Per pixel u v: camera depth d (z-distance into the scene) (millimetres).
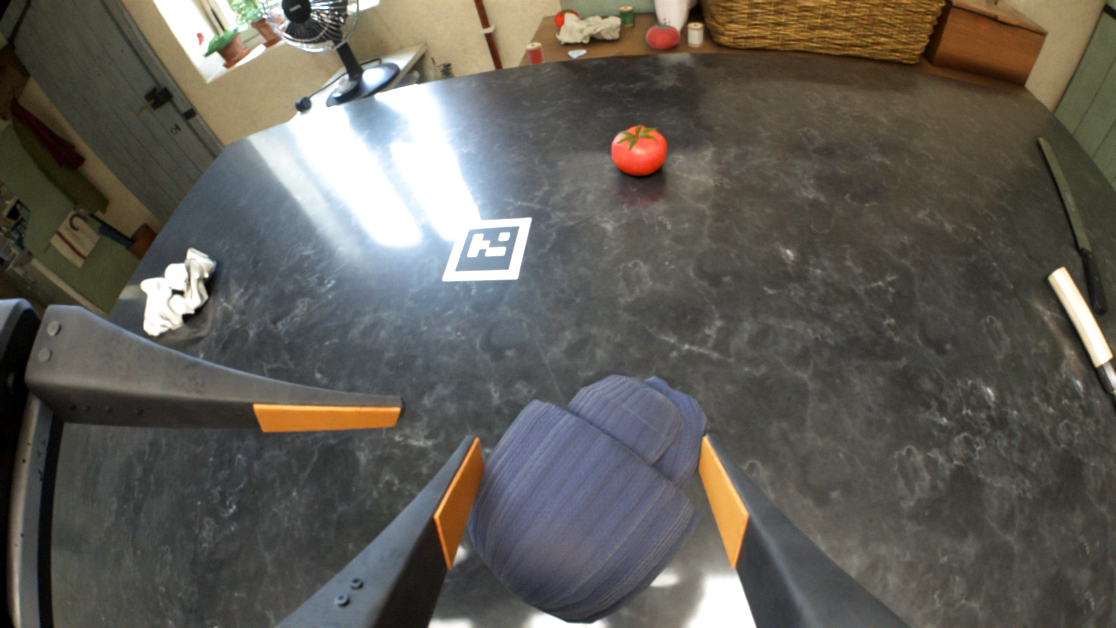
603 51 739
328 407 107
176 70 956
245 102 1124
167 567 252
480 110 564
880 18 547
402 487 284
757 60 548
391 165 524
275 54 980
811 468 248
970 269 304
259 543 265
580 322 340
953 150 394
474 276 385
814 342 297
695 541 238
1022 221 321
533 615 225
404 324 367
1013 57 522
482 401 314
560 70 599
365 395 115
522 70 621
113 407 71
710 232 371
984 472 213
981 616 161
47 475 56
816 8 568
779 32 627
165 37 833
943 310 289
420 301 379
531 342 336
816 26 599
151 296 437
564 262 377
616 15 853
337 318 386
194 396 82
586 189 427
